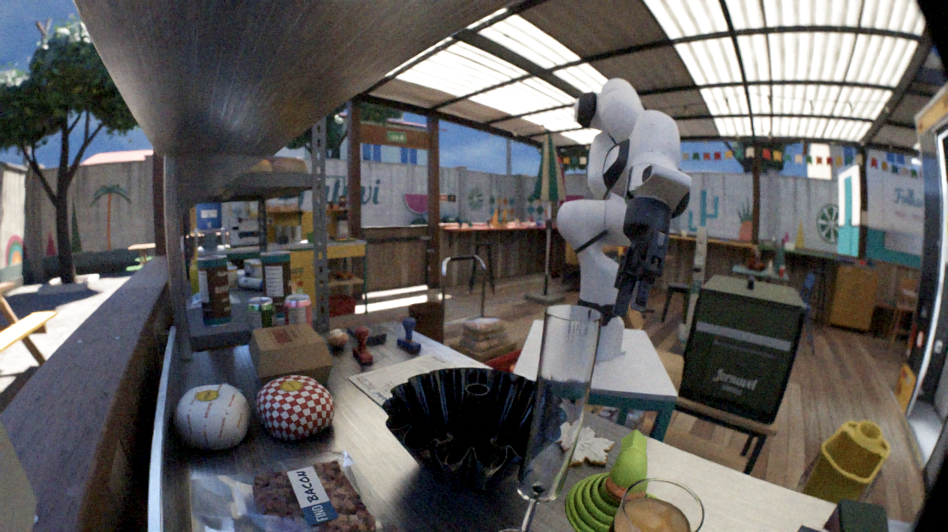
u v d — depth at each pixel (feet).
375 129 15.101
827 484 1.091
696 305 3.141
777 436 3.263
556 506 0.968
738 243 11.129
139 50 0.648
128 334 1.615
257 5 0.576
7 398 4.730
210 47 0.729
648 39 7.033
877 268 4.250
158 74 0.820
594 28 7.502
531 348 2.779
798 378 4.579
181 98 1.064
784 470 2.460
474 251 18.884
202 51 0.742
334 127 43.644
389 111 36.408
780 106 6.908
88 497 0.516
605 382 2.050
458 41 9.309
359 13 0.651
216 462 1.229
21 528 0.170
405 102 15.648
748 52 5.291
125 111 17.191
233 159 2.260
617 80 2.138
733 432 4.037
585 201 2.481
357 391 1.938
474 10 0.622
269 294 3.047
